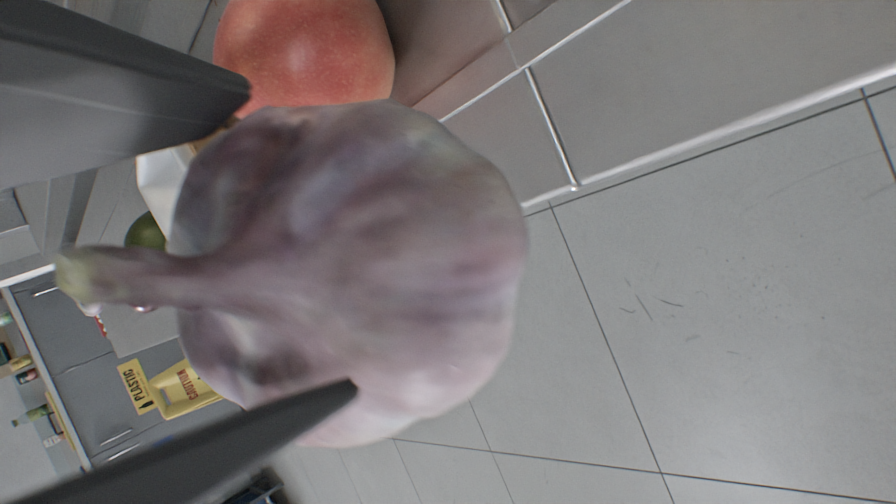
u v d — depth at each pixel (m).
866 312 1.008
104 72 0.072
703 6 0.181
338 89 0.258
